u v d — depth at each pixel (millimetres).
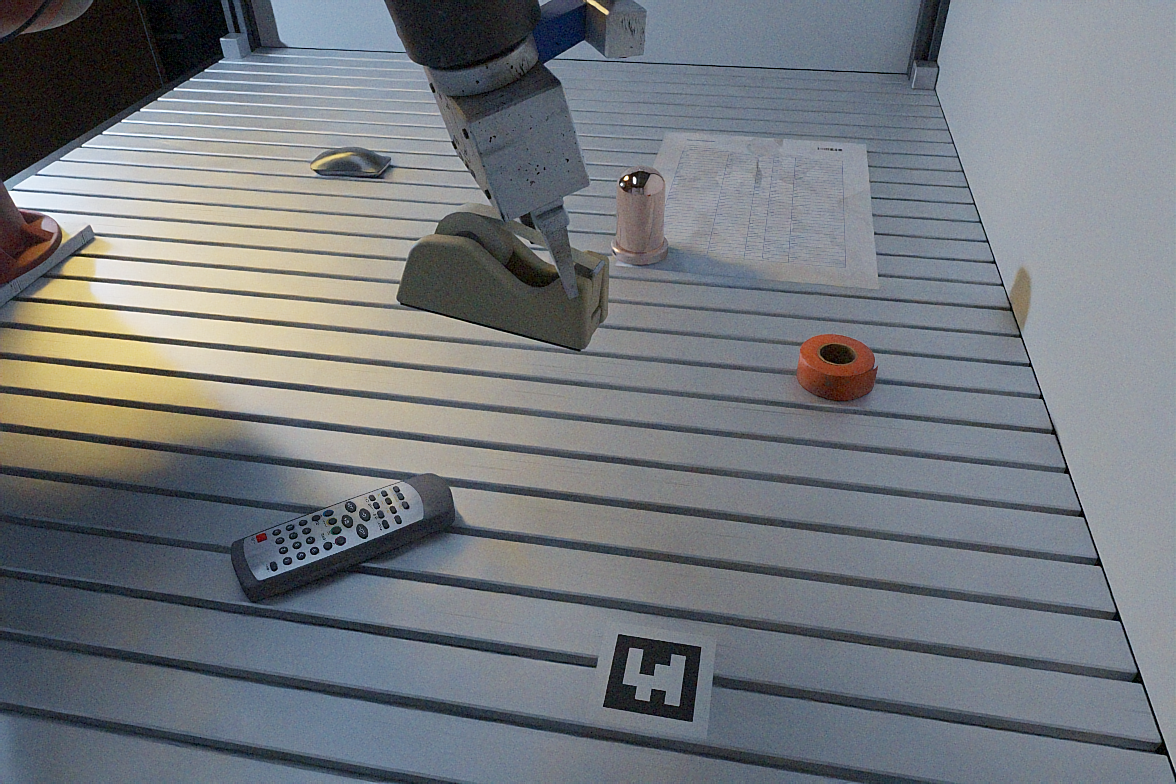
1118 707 570
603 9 485
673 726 564
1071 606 635
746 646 611
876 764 542
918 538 692
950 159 1255
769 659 603
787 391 838
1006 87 1053
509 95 486
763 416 809
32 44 2404
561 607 641
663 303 967
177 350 909
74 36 2481
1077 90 817
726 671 596
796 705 575
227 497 740
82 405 839
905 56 1531
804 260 1034
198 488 746
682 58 1604
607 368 872
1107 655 601
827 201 1155
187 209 1169
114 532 713
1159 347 609
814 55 1558
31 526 731
